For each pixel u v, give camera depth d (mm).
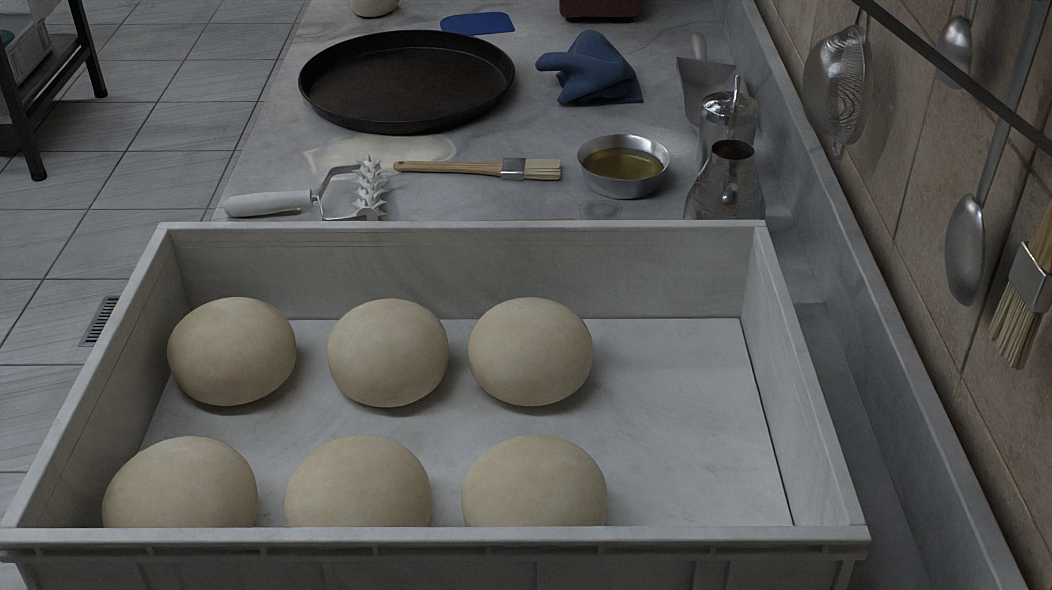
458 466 902
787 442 875
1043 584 713
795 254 1182
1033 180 726
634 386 985
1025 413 738
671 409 959
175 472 794
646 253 1022
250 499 814
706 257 1025
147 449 826
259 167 1347
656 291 1051
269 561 708
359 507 776
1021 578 698
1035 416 724
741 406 962
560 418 950
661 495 874
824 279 1106
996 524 735
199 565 724
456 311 1066
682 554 704
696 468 899
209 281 1043
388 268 1033
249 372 930
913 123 953
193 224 1009
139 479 792
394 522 781
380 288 1048
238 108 3458
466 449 919
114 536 698
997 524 736
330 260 1027
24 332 2505
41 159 3072
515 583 737
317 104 1430
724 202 1067
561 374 927
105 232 2856
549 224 1006
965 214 752
